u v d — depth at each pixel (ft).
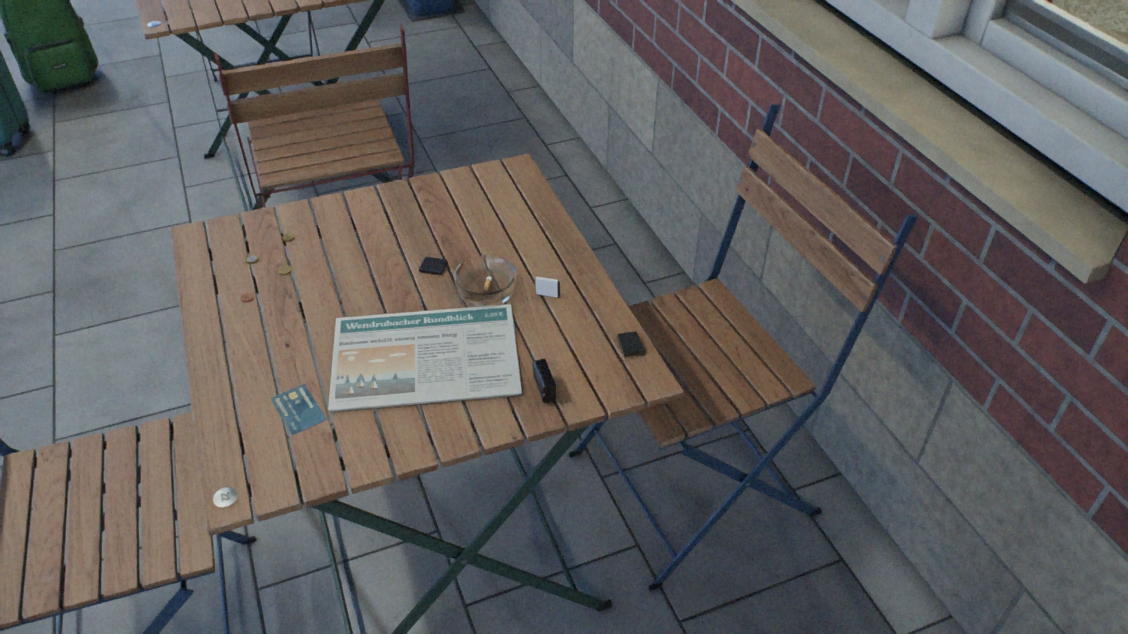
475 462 7.286
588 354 4.761
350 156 7.745
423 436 4.360
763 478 7.180
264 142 7.899
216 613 6.325
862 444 6.829
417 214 5.641
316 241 5.445
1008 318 5.134
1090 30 4.951
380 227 5.545
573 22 10.075
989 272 5.181
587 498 7.037
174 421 5.606
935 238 5.528
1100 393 4.668
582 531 6.820
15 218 9.610
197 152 10.534
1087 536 4.983
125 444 5.474
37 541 4.981
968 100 5.420
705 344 6.108
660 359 4.736
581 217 9.648
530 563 6.621
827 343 6.927
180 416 5.635
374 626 6.259
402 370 4.648
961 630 6.248
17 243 9.303
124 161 10.395
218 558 6.365
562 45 10.571
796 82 6.460
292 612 6.333
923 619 6.307
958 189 5.244
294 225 5.558
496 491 7.082
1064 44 5.111
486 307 4.994
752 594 6.444
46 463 5.368
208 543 4.976
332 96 6.967
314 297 5.081
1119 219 4.655
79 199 9.859
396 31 12.777
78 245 9.282
